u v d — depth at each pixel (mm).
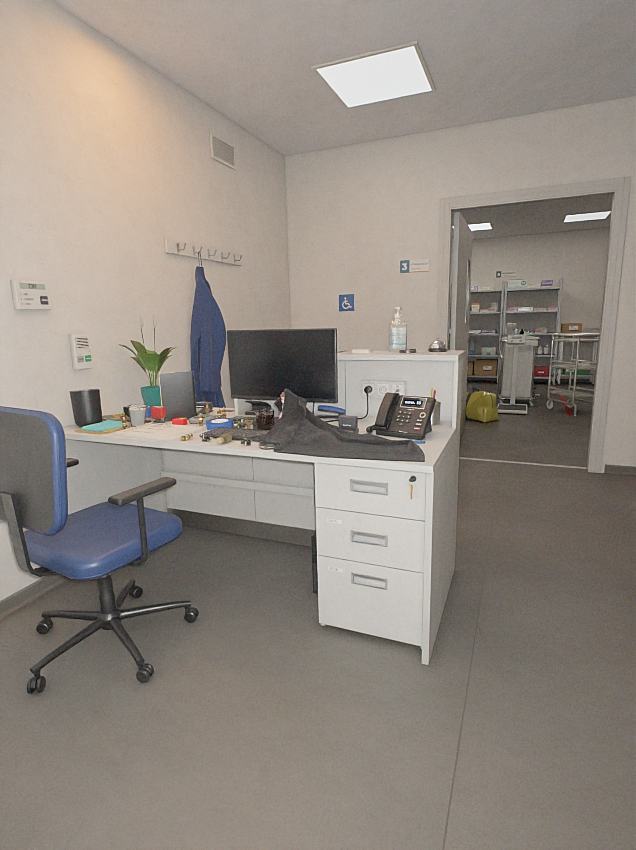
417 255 3917
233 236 3518
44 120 2113
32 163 2074
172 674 1695
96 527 1775
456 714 1493
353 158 3952
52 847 1140
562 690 1577
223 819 1195
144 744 1415
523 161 3503
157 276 2817
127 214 2580
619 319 3477
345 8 2217
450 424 2126
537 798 1227
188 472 2852
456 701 1543
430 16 2292
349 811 1206
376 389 2291
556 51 2625
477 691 1582
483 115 3434
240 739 1423
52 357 2217
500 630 1886
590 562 2385
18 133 2010
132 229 2618
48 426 1403
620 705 1511
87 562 1536
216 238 3328
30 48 2036
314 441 1796
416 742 1398
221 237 3382
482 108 3318
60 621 2018
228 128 3382
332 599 1877
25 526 1517
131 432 2067
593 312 8359
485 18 2318
